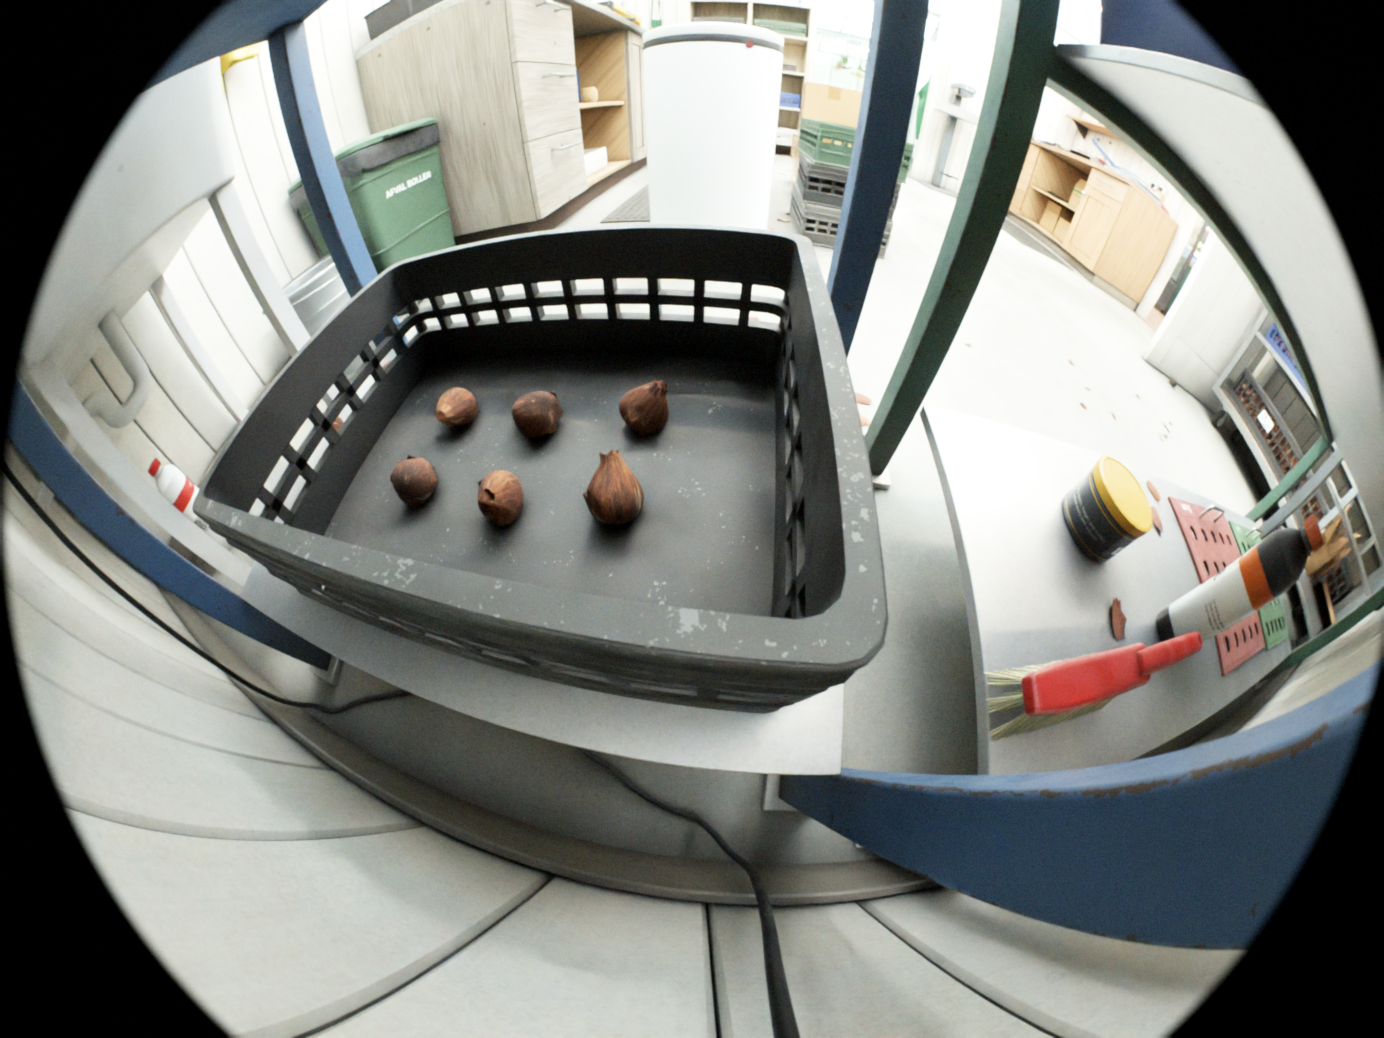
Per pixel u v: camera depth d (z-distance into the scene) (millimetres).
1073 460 351
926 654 378
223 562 247
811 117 945
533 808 292
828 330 166
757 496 267
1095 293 1415
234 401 438
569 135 871
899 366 372
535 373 340
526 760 318
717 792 310
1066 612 250
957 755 314
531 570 235
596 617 95
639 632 93
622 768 321
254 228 352
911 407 389
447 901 115
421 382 344
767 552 244
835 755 184
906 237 1168
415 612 112
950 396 616
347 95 365
